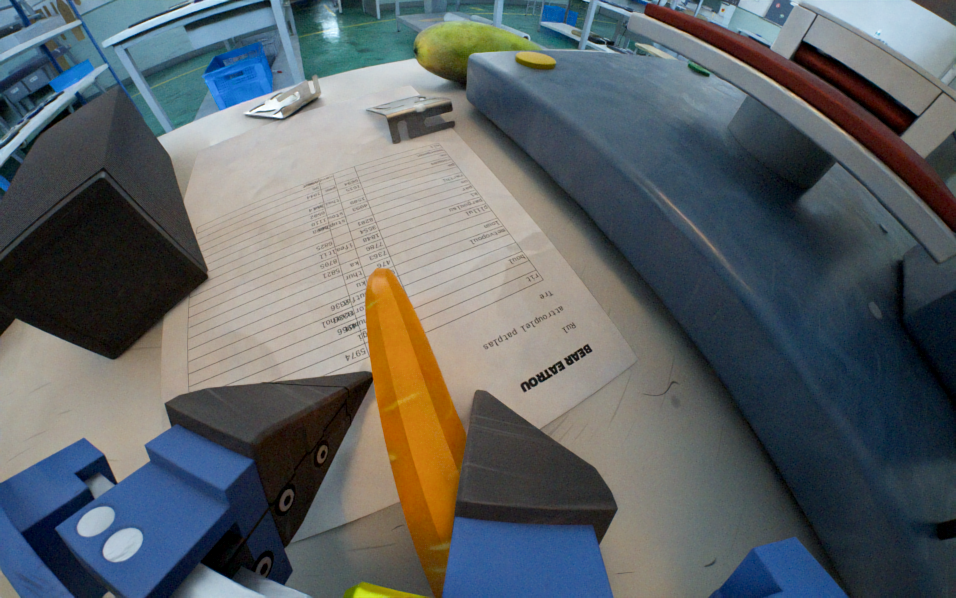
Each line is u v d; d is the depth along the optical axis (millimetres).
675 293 115
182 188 165
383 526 80
